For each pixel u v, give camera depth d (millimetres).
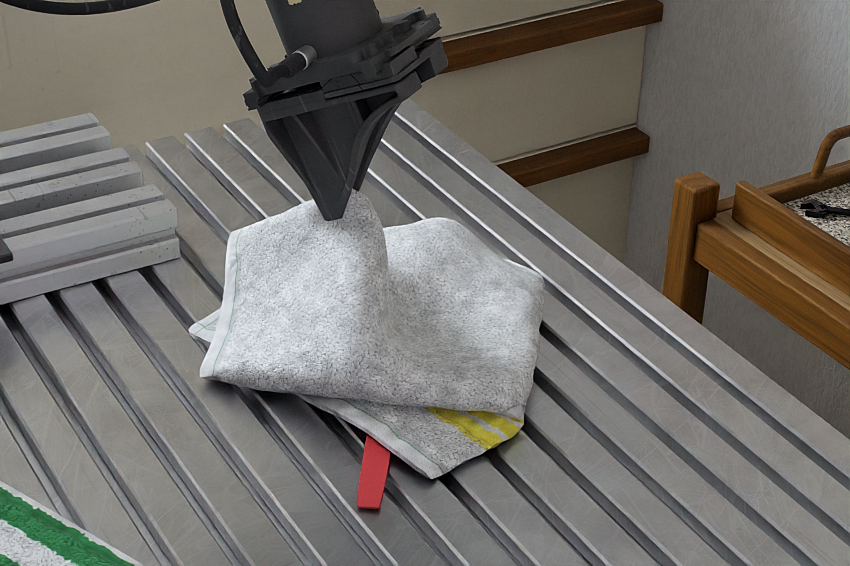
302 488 896
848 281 1383
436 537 870
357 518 877
